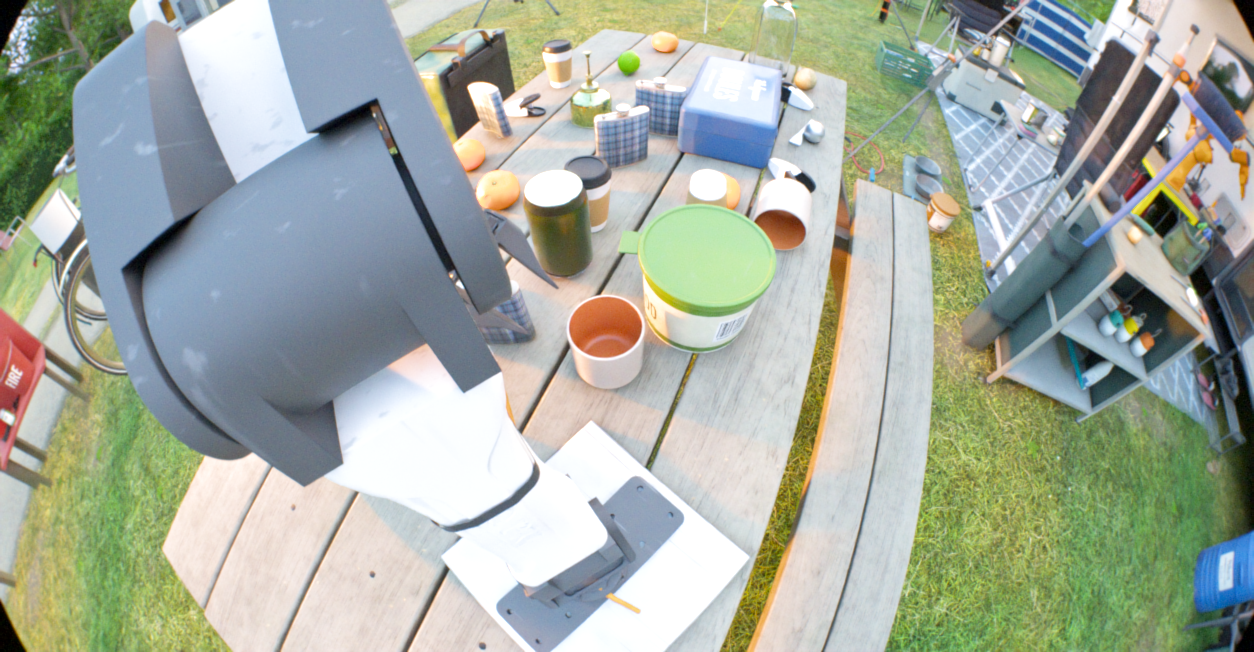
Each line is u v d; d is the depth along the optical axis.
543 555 0.209
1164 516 0.829
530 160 0.715
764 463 0.440
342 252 0.069
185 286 0.056
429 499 0.130
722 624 0.351
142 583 0.750
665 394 0.484
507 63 1.049
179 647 0.670
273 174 0.066
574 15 3.073
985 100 2.339
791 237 0.603
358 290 0.073
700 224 0.469
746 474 0.434
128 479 0.965
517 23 2.996
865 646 0.539
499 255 0.088
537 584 0.235
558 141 0.746
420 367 0.113
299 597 0.339
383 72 0.068
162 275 0.055
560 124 0.779
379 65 0.068
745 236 0.460
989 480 1.073
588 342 0.516
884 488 0.693
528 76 2.379
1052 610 0.788
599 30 2.842
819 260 0.593
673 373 0.498
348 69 0.065
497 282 0.093
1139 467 0.989
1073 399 1.093
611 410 0.474
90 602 0.597
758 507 0.414
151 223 0.051
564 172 0.488
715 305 0.408
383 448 0.103
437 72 0.823
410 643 0.340
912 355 0.843
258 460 0.421
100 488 0.906
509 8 3.328
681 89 0.669
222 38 0.068
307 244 0.066
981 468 1.092
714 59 0.765
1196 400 1.095
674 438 0.457
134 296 0.051
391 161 0.071
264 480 0.414
